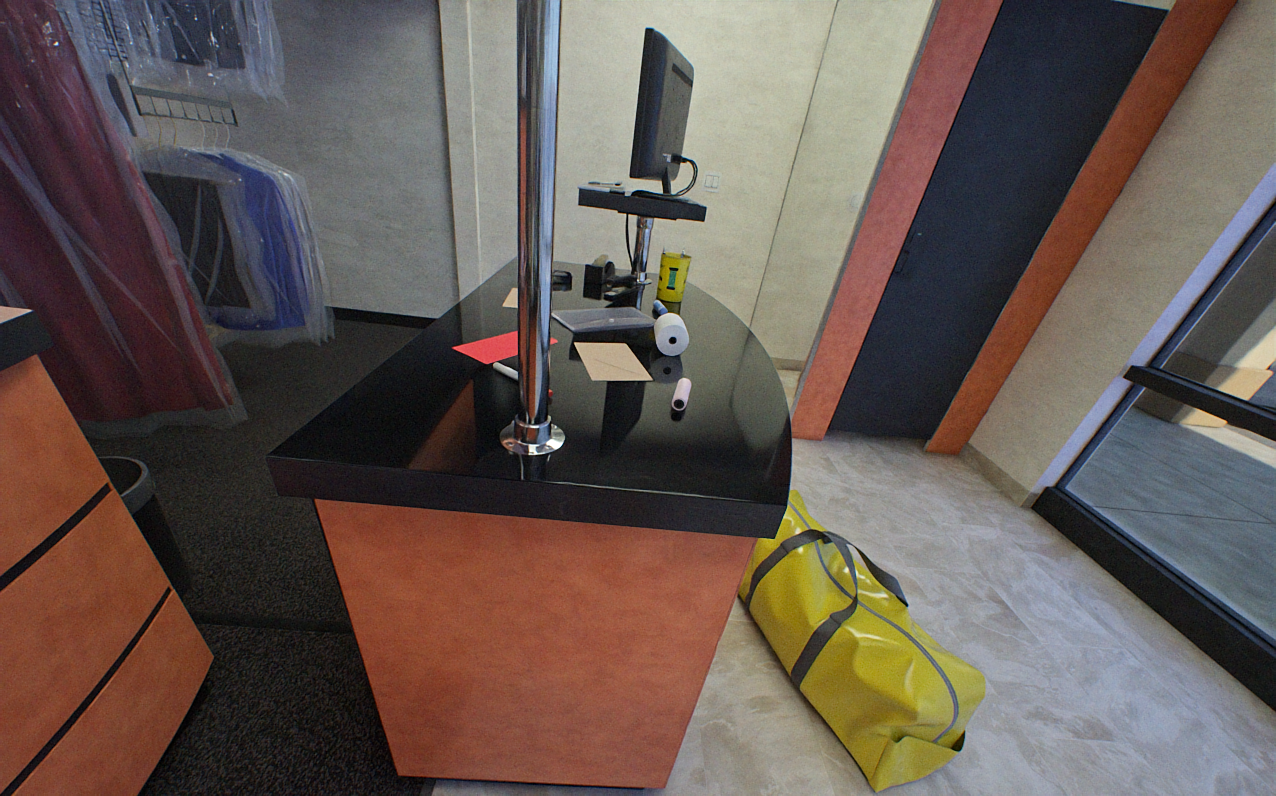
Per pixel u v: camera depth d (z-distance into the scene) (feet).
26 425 2.133
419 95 8.630
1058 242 6.629
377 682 2.423
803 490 6.947
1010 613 5.268
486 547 1.906
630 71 8.450
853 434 8.822
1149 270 5.864
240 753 3.229
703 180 9.360
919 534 6.347
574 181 9.381
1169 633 5.295
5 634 2.033
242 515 5.159
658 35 3.359
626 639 2.234
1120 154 6.060
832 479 7.318
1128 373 6.034
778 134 8.966
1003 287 6.976
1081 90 5.712
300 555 4.775
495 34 8.172
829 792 3.459
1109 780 3.782
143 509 3.705
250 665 3.756
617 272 5.133
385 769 3.249
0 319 1.971
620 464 1.803
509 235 9.915
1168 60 5.550
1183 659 4.986
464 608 2.110
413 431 1.830
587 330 3.209
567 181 9.380
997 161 6.109
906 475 7.709
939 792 3.550
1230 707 4.530
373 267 10.257
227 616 4.079
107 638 2.532
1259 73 5.023
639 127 3.656
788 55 8.335
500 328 3.026
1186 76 5.631
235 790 3.048
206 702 3.482
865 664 3.453
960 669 3.305
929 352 7.524
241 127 8.885
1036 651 4.841
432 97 8.646
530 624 2.172
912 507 6.902
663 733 2.708
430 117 8.809
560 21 1.198
